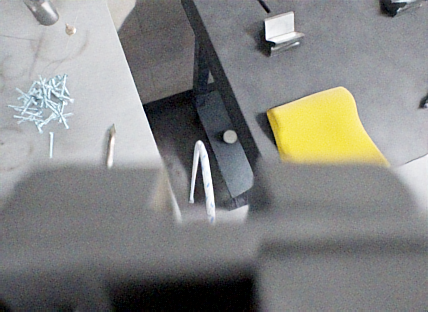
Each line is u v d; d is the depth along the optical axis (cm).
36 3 53.9
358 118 58.1
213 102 127.3
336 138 56.5
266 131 57.3
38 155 52.2
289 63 61.8
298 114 55.5
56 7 60.3
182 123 146.7
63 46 58.1
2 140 52.3
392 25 66.9
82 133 53.9
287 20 60.1
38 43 57.8
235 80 59.6
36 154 52.2
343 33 65.1
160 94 134.0
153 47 99.1
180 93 140.9
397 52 65.0
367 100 61.2
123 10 78.8
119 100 56.2
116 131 54.6
